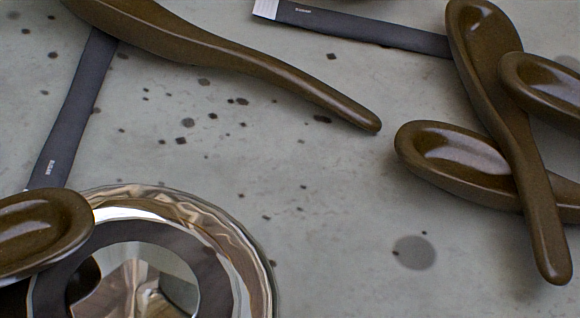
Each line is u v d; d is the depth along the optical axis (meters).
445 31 0.450
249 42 0.431
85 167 0.380
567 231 0.390
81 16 0.406
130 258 0.355
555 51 0.450
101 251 0.355
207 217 0.371
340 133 0.406
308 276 0.363
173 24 0.417
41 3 0.430
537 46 0.451
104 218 0.367
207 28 0.433
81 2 0.399
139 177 0.380
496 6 0.437
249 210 0.377
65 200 0.349
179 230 0.368
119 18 0.399
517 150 0.381
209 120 0.402
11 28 0.419
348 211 0.383
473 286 0.369
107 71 0.411
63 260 0.354
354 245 0.374
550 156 0.412
